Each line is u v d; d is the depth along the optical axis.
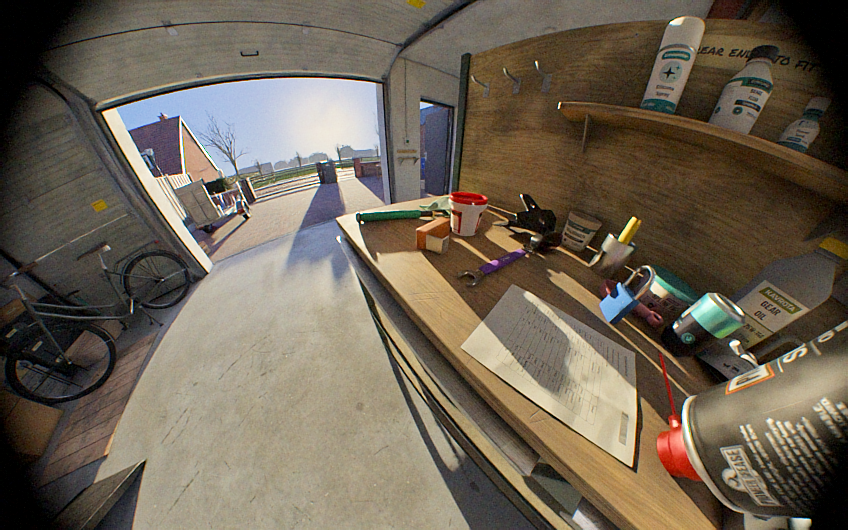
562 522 0.191
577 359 0.155
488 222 0.458
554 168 0.366
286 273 1.589
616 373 0.136
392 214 0.433
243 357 0.856
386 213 0.431
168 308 1.045
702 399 0.052
